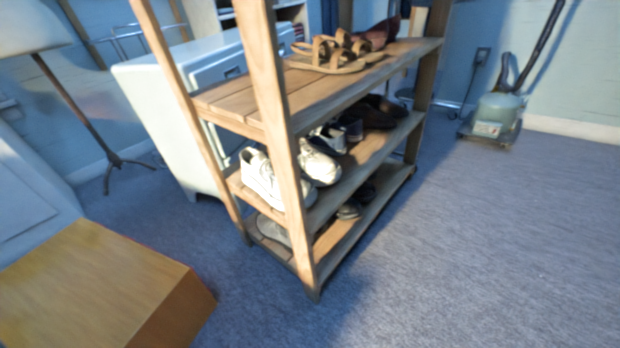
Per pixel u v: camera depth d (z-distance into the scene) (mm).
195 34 1806
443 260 913
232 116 536
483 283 831
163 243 1142
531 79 1396
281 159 456
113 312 645
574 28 1194
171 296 681
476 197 1136
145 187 1520
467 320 751
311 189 650
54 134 1455
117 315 637
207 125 913
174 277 706
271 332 790
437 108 1818
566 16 1190
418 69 2005
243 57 1015
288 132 404
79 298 689
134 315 632
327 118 477
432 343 716
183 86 612
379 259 947
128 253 797
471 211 1076
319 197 695
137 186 1539
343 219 970
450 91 1708
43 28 1060
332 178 699
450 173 1287
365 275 903
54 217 1223
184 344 764
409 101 1854
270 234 918
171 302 685
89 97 1515
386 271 905
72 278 746
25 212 1131
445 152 1436
